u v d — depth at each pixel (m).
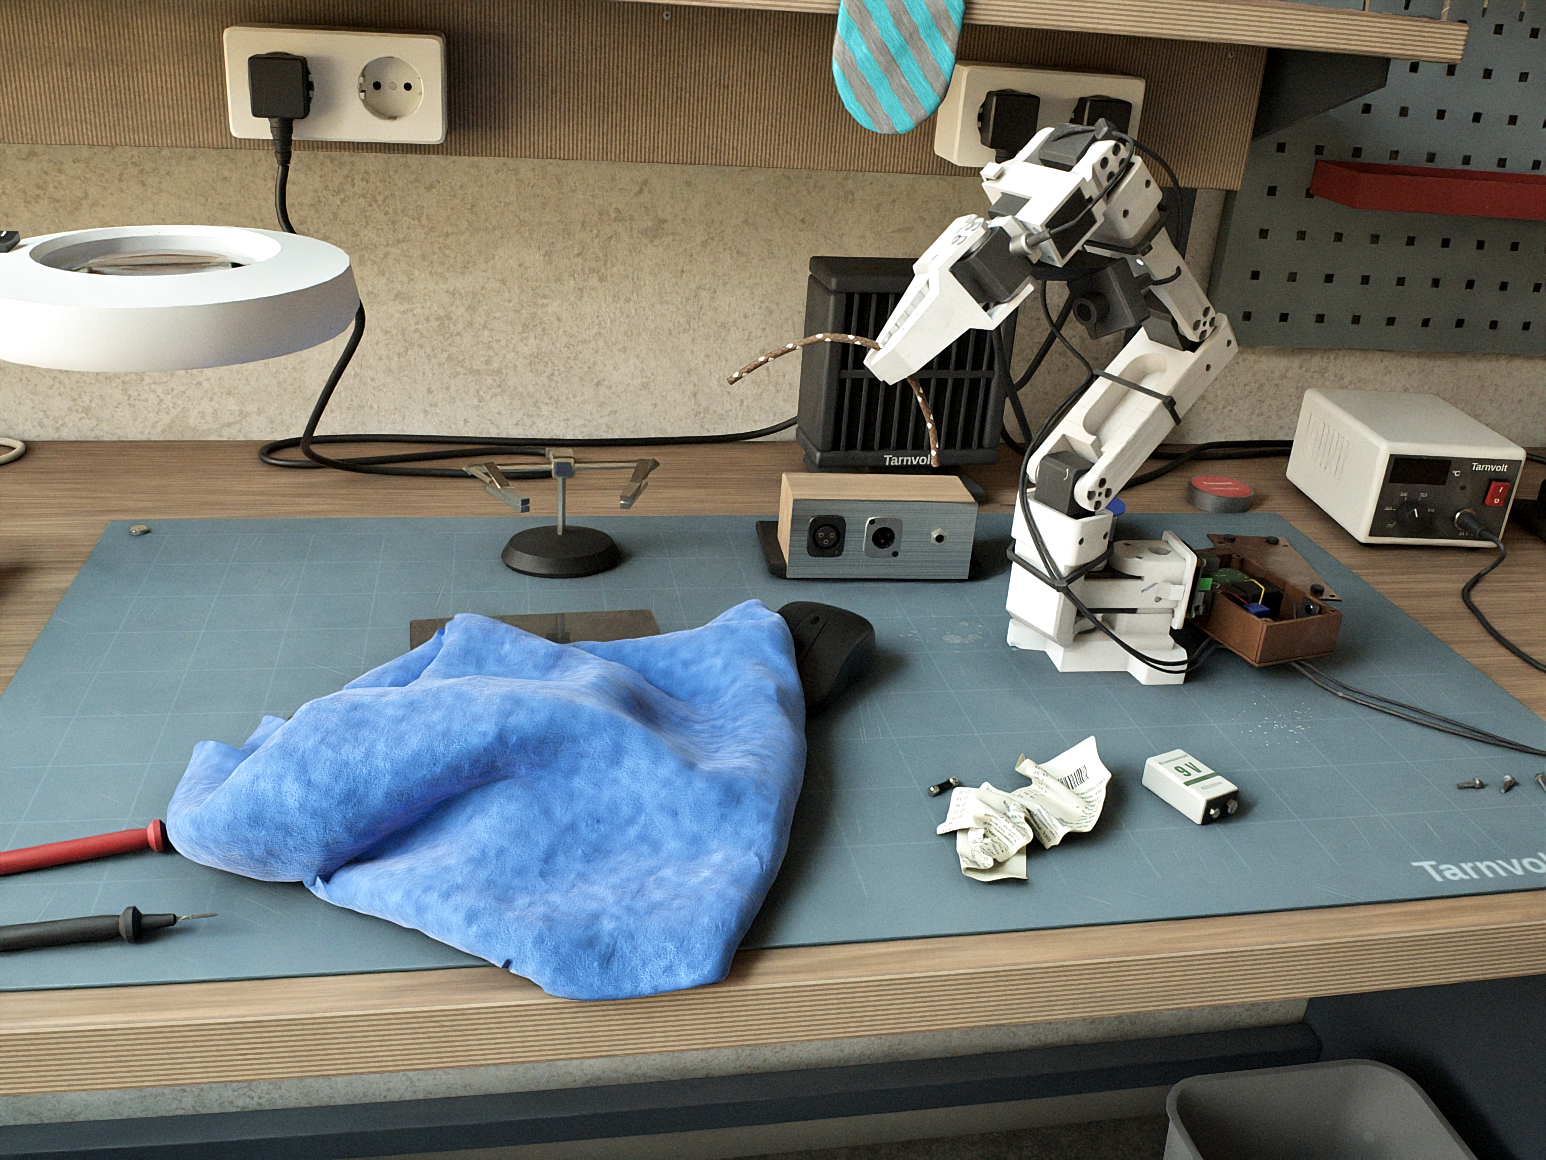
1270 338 1.279
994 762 0.770
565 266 1.157
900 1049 1.609
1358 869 0.698
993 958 0.622
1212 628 0.896
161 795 0.686
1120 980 0.638
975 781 0.751
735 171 1.149
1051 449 0.833
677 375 1.215
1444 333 1.310
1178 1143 1.279
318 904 0.620
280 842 0.599
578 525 1.033
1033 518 0.833
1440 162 1.234
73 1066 0.554
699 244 1.170
